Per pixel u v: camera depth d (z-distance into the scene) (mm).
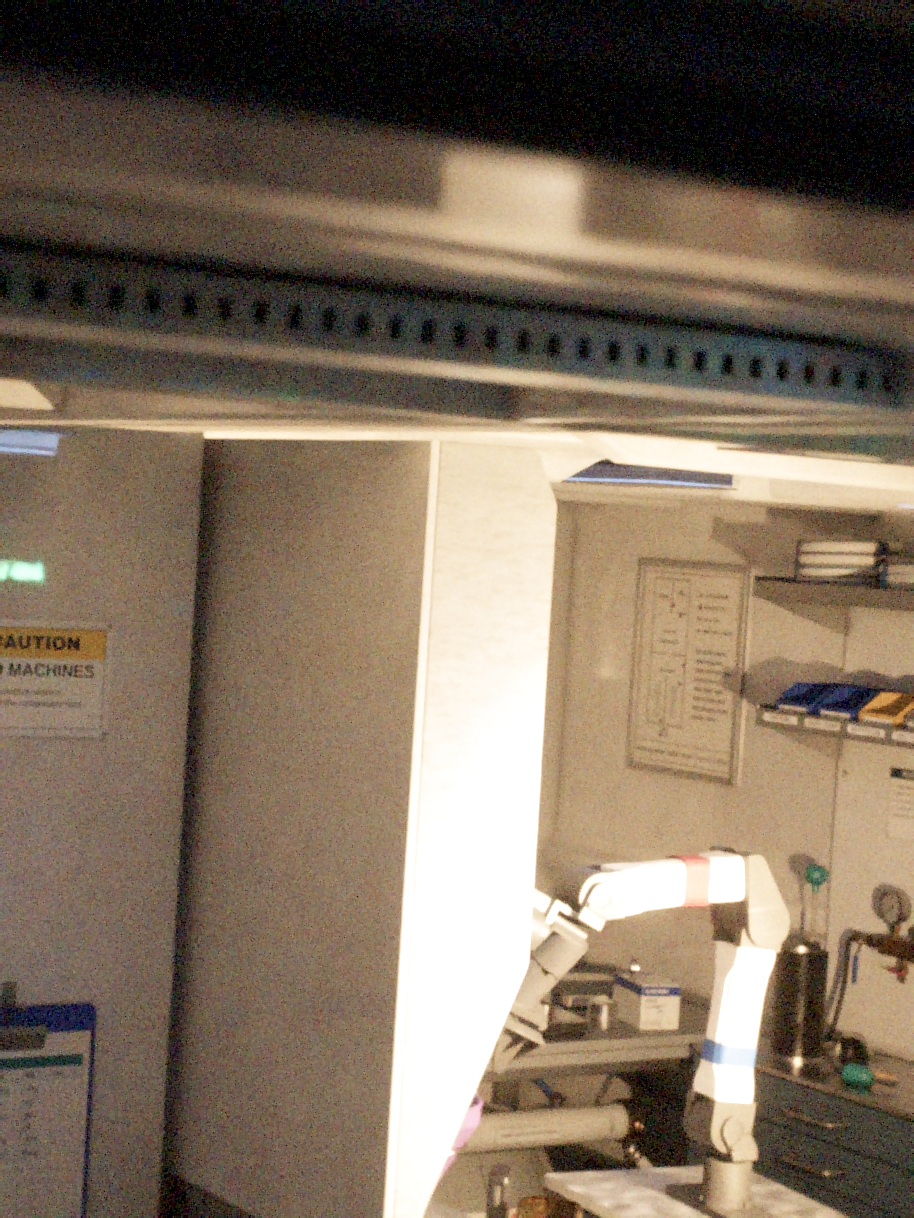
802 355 1523
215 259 1301
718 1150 3399
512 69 523
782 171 561
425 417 1919
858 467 3109
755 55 565
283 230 884
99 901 3199
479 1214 5132
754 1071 4905
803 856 5320
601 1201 3419
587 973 5677
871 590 4783
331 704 2999
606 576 5924
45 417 2622
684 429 2003
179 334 1307
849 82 579
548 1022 5071
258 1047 3114
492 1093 6140
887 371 1558
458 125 518
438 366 1422
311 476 3057
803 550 4997
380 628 2914
